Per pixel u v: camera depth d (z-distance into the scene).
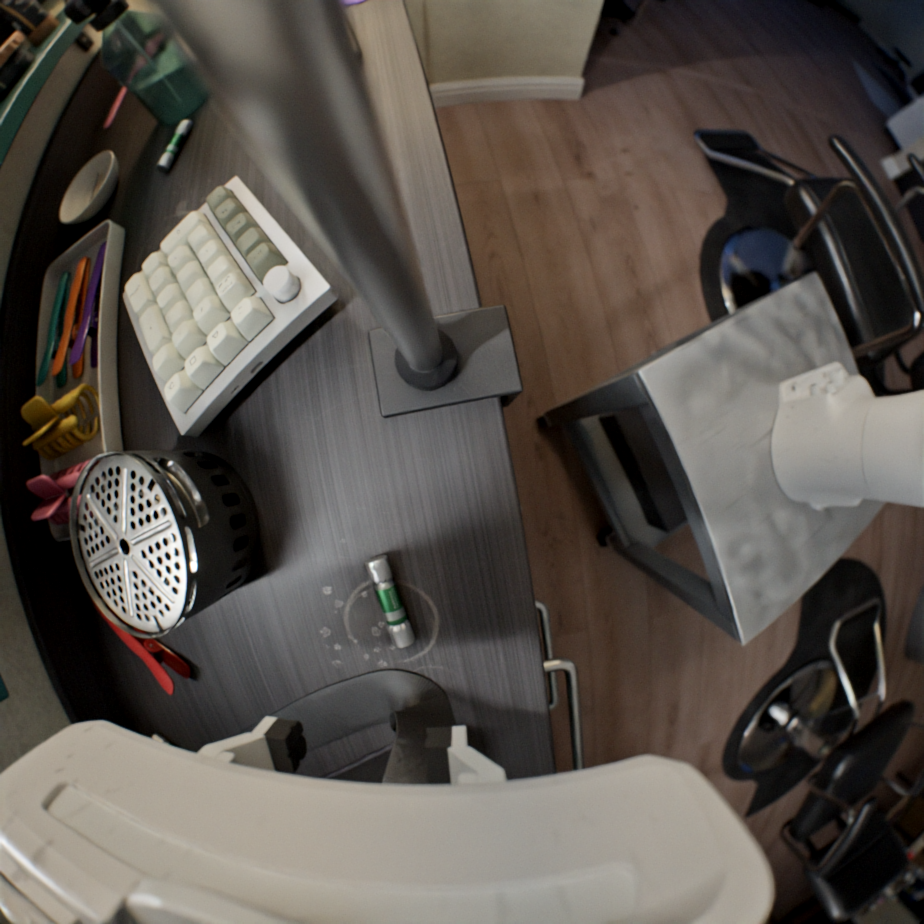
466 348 0.210
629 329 1.040
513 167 1.030
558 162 1.026
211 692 0.227
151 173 0.216
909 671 1.047
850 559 1.039
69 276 0.213
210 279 0.199
